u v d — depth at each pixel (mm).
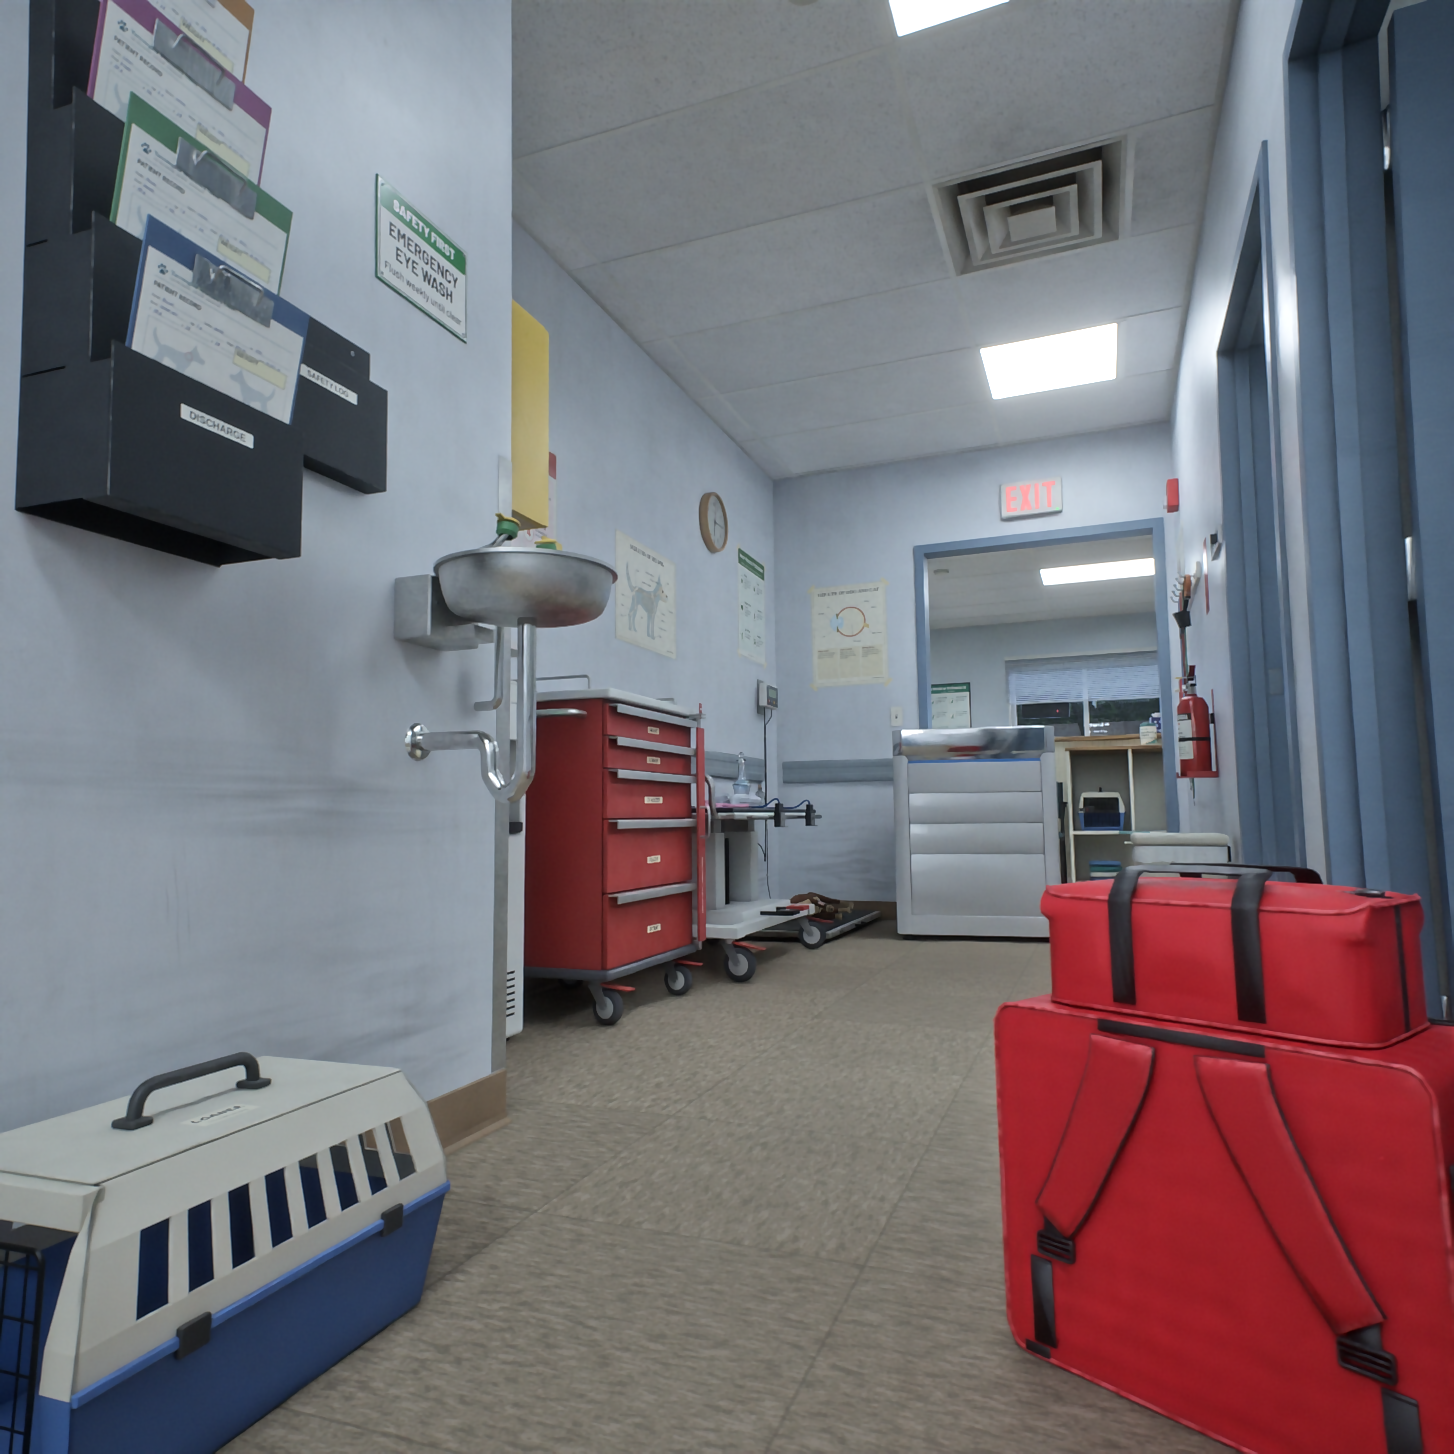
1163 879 1142
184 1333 883
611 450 4049
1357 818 1800
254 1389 978
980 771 4646
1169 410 5115
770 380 4698
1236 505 3067
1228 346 3092
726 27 2637
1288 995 936
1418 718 1881
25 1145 966
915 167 3195
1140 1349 1001
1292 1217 893
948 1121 1895
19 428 1114
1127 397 4953
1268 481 3041
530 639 1639
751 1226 1419
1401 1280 846
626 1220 1444
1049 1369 1060
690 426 4861
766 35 2664
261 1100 1096
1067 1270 1061
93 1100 1162
